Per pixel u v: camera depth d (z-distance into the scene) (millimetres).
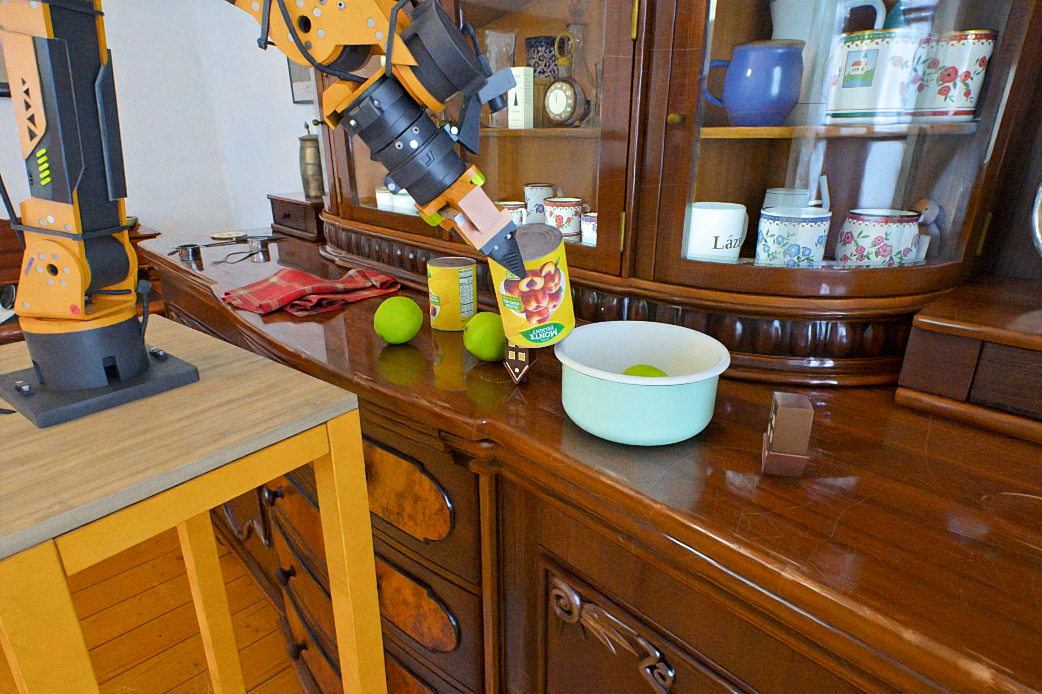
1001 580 422
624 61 730
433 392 714
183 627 1735
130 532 478
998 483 534
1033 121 751
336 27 451
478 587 777
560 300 584
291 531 1190
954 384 640
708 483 531
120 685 1564
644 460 567
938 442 601
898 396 673
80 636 465
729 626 517
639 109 733
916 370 662
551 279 564
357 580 685
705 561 488
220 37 2498
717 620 525
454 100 970
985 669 355
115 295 644
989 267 814
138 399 616
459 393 711
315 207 1620
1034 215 736
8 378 631
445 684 887
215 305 1349
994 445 596
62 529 439
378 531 887
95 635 1716
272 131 2374
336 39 454
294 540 1188
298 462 588
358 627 703
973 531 472
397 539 859
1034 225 736
